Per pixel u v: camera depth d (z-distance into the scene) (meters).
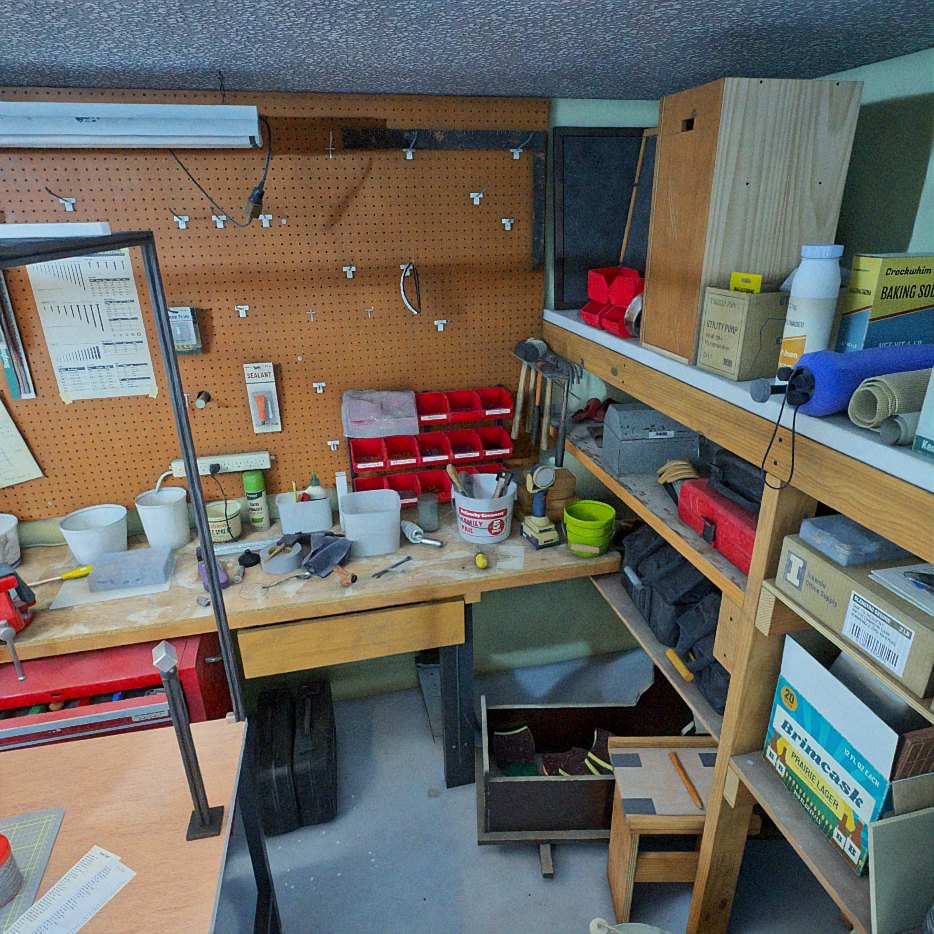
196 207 1.794
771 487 1.058
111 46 1.251
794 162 1.232
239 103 1.728
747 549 1.252
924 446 0.847
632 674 2.681
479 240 2.009
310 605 1.741
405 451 2.193
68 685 1.592
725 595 1.290
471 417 2.075
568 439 2.050
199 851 1.160
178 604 1.731
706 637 1.507
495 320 2.116
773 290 1.312
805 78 1.694
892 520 0.878
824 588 1.029
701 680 1.477
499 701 2.547
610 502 2.464
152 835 1.192
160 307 1.100
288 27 1.144
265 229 1.856
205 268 1.856
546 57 1.407
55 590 1.806
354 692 2.571
